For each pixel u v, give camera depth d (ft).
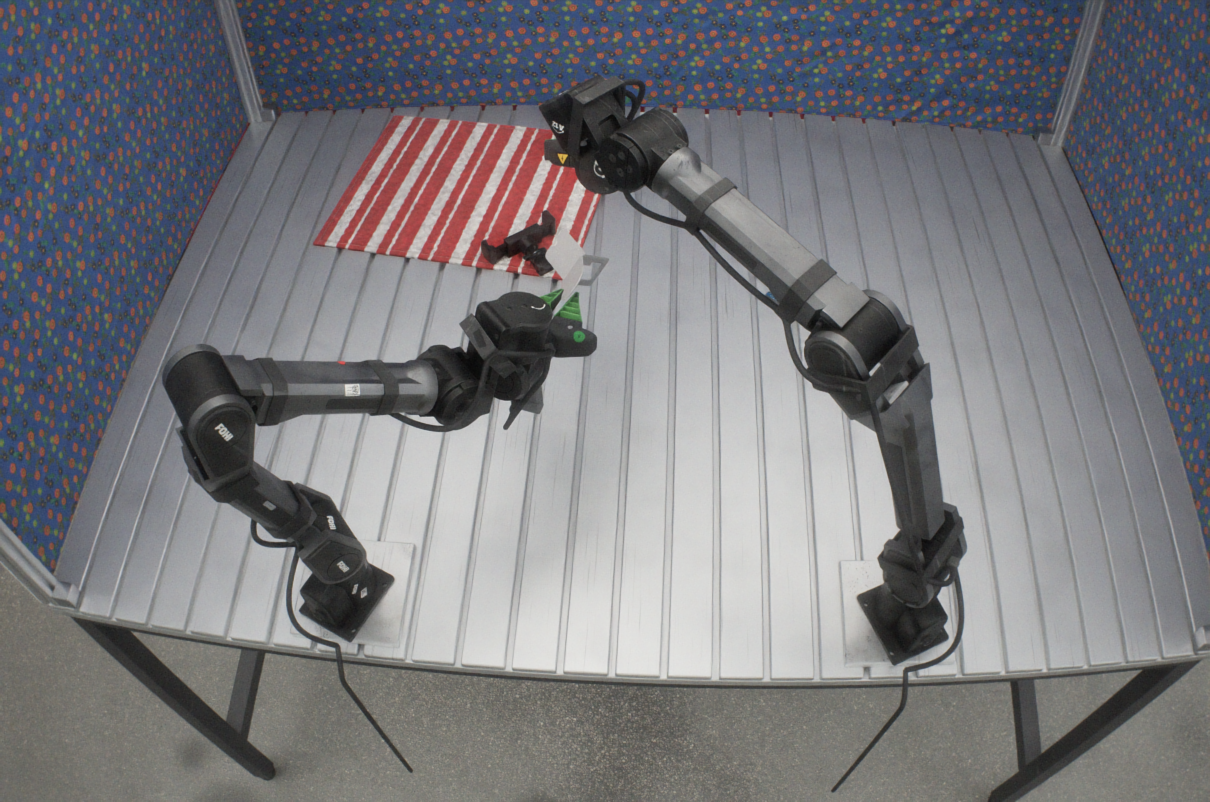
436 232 4.930
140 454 4.099
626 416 4.219
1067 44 4.877
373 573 3.618
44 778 5.723
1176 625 3.361
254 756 5.556
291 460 4.067
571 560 3.780
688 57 5.302
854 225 4.963
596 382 4.292
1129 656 3.303
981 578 3.593
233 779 5.849
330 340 4.500
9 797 5.586
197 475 2.621
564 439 4.103
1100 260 4.730
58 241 3.699
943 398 4.174
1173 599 3.440
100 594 3.633
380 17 5.184
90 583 3.666
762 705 6.176
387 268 4.795
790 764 5.891
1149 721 5.782
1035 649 3.373
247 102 5.580
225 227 5.068
